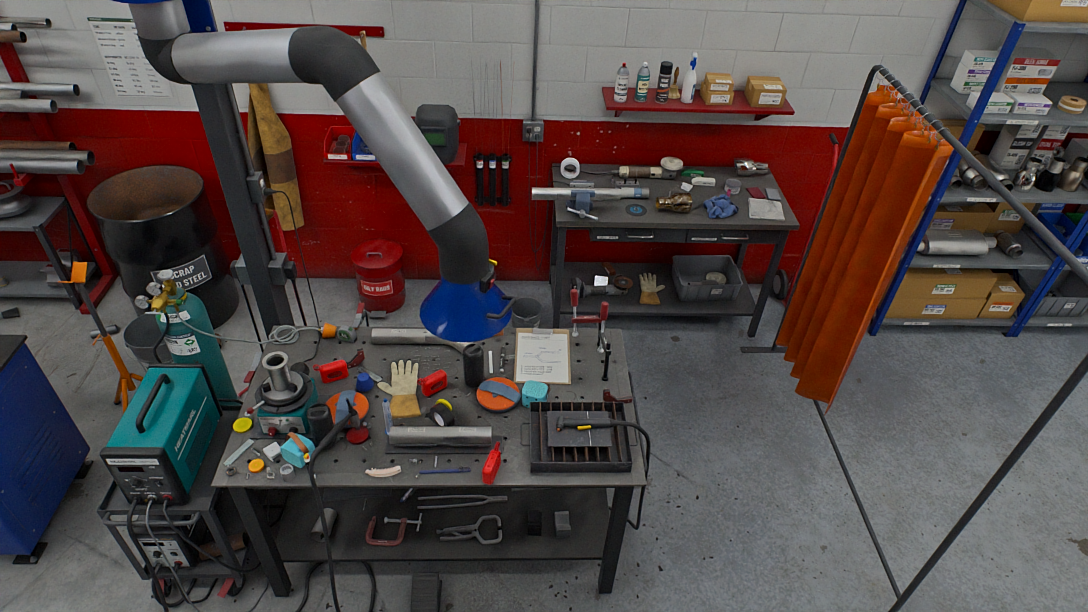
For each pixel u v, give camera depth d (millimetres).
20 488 2899
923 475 3596
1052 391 4093
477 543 2960
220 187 4134
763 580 3122
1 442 2787
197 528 2902
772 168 4167
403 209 4274
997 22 3640
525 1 3497
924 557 3241
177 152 3977
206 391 2754
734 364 4153
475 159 4056
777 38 3659
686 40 3650
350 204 4239
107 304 4323
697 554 3205
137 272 3784
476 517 3054
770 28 3623
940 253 4050
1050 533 3367
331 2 3471
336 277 4602
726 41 3660
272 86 3742
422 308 2272
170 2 2086
